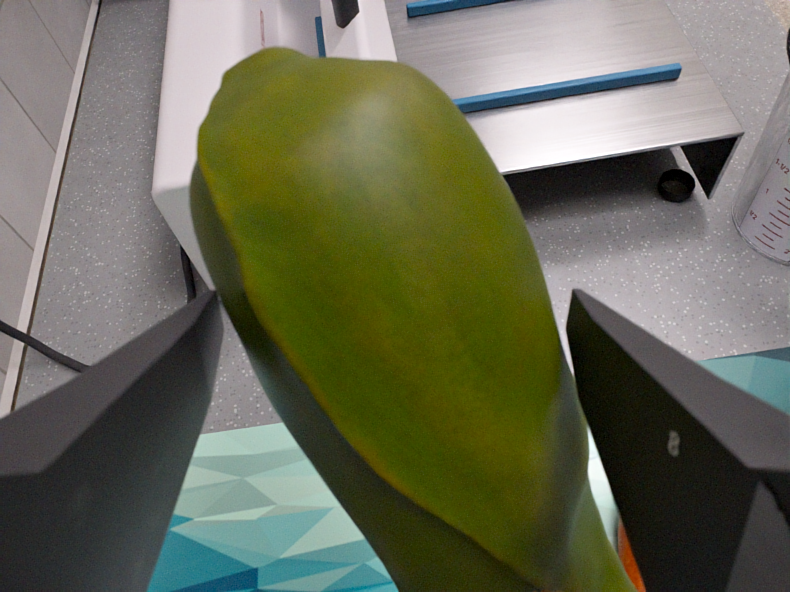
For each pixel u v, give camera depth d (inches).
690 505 3.38
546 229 17.21
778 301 15.47
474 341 4.00
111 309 17.13
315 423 4.36
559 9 17.62
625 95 15.65
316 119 3.64
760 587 2.84
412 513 4.61
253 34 16.14
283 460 14.36
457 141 3.94
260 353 4.25
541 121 15.44
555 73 16.28
